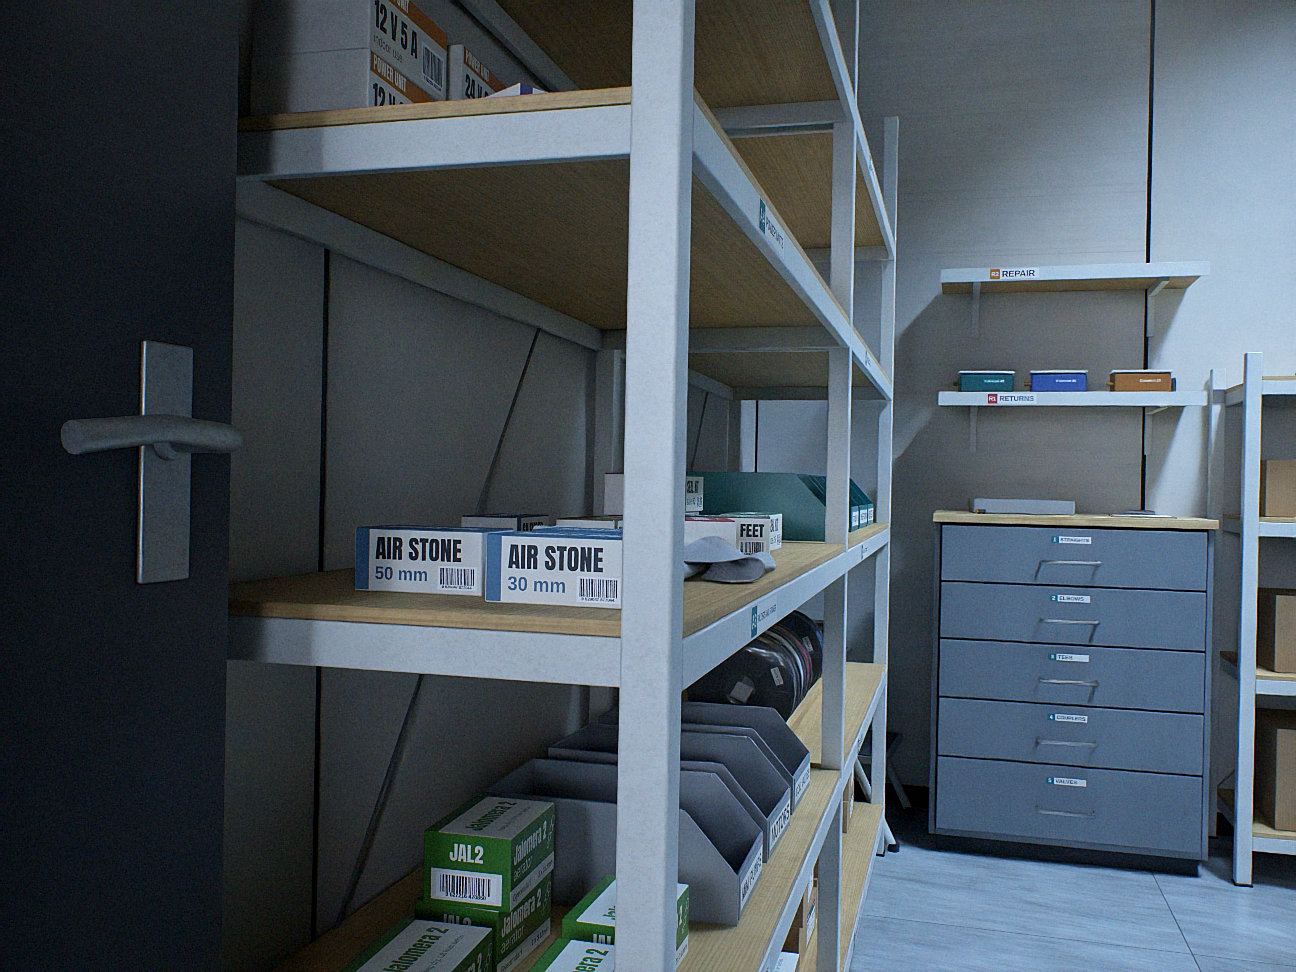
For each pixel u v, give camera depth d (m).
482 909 1.082
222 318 0.767
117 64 0.677
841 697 1.920
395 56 0.977
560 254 1.357
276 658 0.884
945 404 3.239
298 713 1.166
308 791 1.187
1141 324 3.396
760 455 3.703
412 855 1.418
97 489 0.669
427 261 1.364
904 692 3.577
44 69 0.629
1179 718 2.940
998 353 3.505
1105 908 2.726
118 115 0.679
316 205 1.129
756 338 1.947
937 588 3.121
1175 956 2.452
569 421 1.951
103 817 0.678
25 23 0.616
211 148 0.754
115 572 0.683
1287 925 2.641
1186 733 2.936
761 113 1.946
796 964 1.804
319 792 1.210
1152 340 3.388
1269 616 2.985
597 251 1.335
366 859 1.307
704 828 1.411
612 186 1.040
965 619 3.084
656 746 0.765
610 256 1.363
